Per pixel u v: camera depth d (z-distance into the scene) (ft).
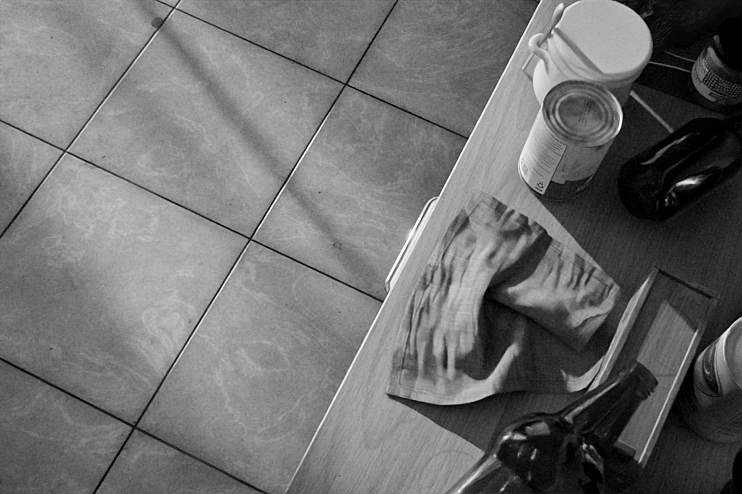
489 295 2.907
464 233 3.033
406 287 2.938
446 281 2.952
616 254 3.051
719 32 3.150
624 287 2.992
